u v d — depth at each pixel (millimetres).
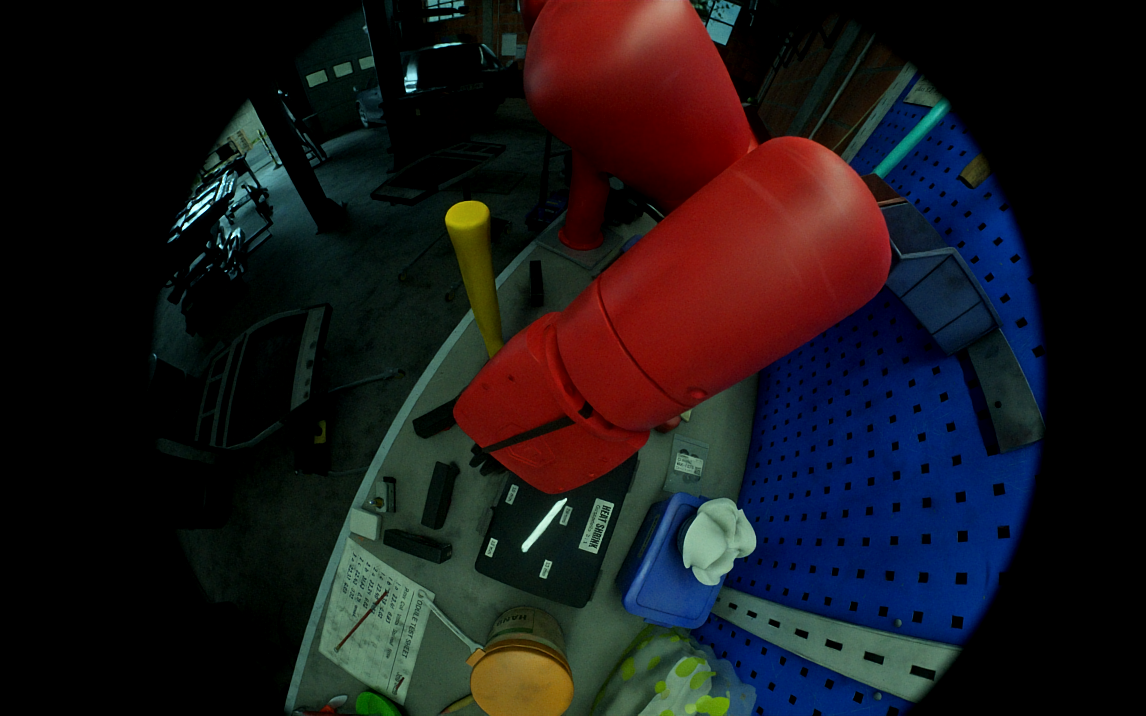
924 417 169
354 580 302
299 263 1502
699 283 77
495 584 370
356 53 2062
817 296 63
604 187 530
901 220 147
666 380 97
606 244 707
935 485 130
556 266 659
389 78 1227
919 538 124
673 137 67
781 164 53
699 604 309
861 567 173
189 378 525
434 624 311
